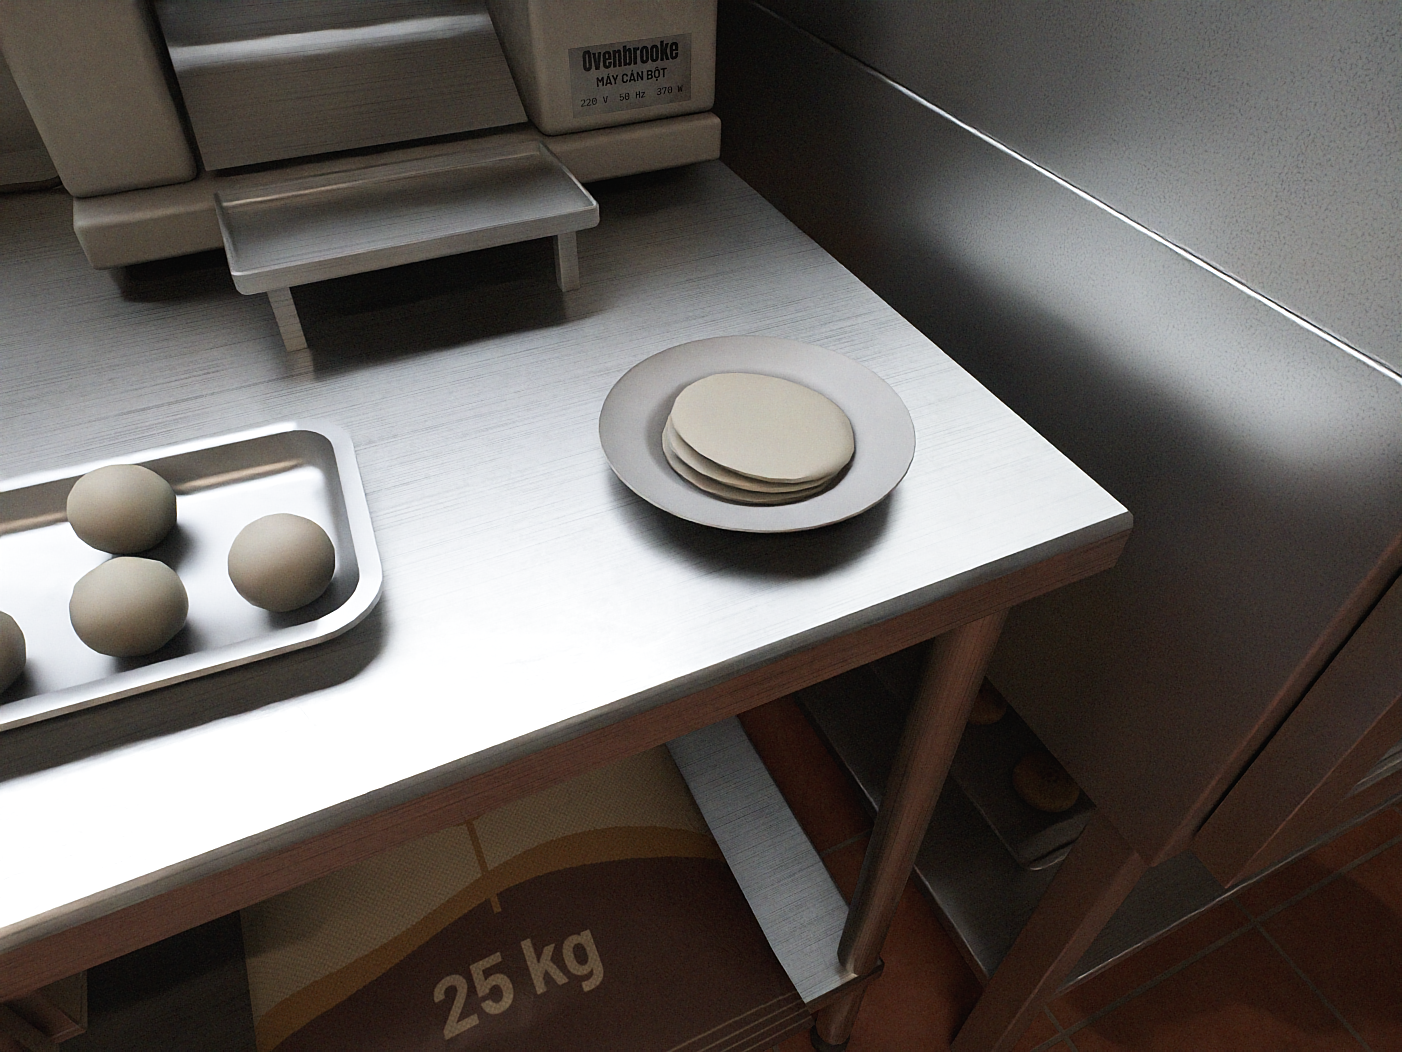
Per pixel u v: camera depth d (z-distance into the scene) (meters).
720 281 0.617
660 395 0.500
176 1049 0.820
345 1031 0.728
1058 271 0.535
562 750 0.373
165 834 0.332
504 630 0.402
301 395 0.520
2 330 0.561
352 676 0.383
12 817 0.336
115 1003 0.846
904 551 0.440
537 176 0.616
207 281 0.606
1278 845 0.565
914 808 0.664
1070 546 0.451
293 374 0.534
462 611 0.409
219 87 0.603
